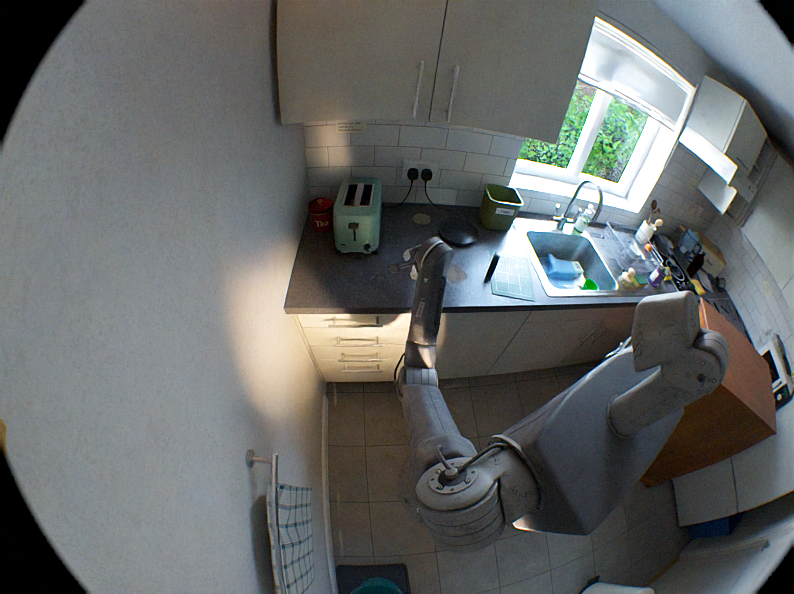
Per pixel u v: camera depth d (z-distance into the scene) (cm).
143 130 19.4
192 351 36.9
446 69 61.7
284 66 54.1
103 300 17.3
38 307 7.0
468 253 116.7
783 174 54.3
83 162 10.8
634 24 56.8
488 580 99.2
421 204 134.6
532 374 185.9
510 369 163.8
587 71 84.2
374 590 91.4
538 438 29.7
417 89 62.7
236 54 35.3
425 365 74.1
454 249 117.1
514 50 56.6
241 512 40.4
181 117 26.8
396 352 129.9
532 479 29.5
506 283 108.4
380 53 56.4
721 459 74.2
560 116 73.0
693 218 149.4
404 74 62.2
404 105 69.7
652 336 22.6
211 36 24.7
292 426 89.6
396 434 152.6
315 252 107.3
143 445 20.3
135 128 17.7
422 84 65.0
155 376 26.3
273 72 56.4
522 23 49.4
